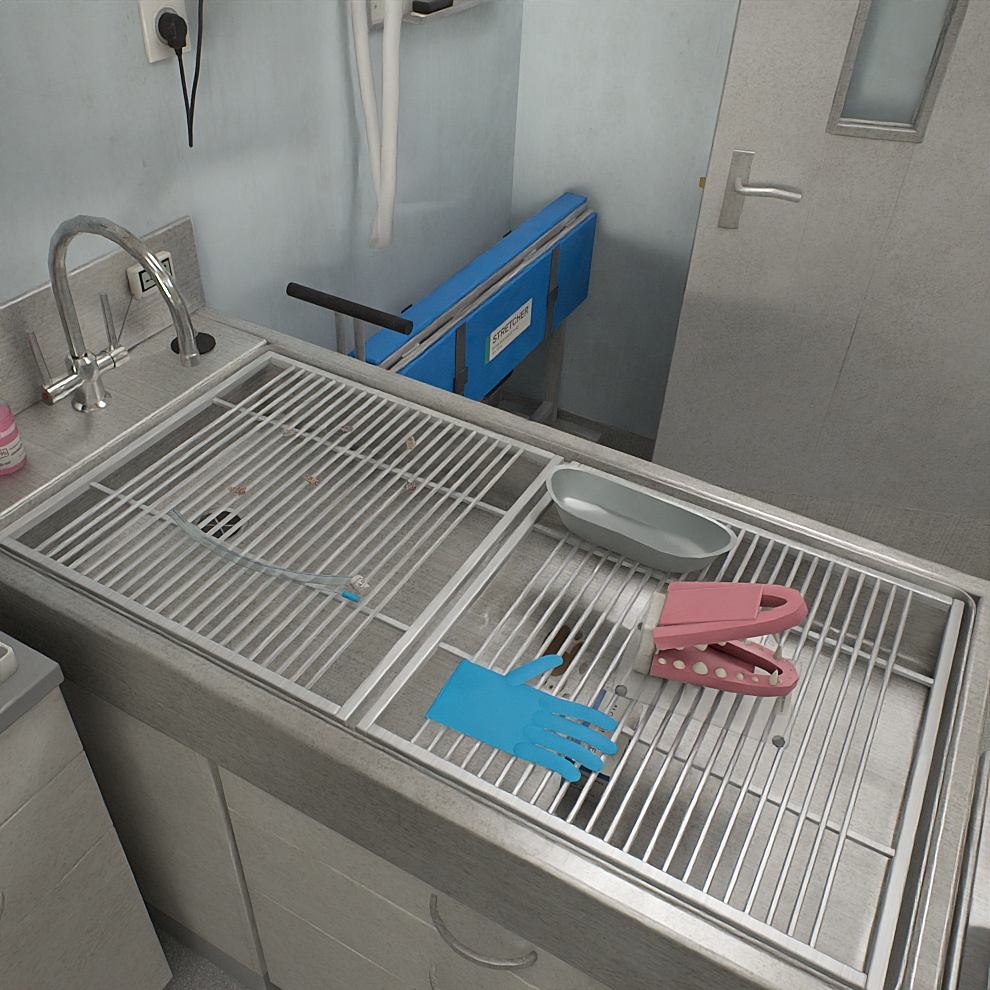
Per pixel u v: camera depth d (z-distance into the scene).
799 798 1.075
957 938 0.920
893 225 1.892
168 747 1.194
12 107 1.186
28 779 1.067
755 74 1.756
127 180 1.385
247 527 1.385
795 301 2.026
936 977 0.786
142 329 1.494
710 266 2.006
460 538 1.389
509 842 0.862
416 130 2.023
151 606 1.255
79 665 1.117
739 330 2.089
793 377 2.142
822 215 1.902
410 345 1.793
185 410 1.382
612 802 1.059
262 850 1.231
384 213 1.690
